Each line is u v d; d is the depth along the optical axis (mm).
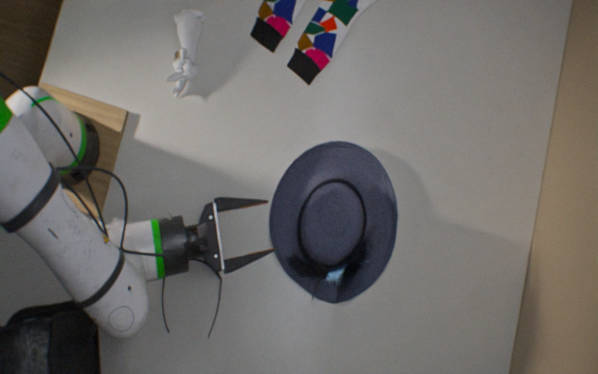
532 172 1416
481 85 1444
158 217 1401
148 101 1438
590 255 1088
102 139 1410
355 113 1435
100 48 1455
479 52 1455
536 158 1421
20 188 862
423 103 1438
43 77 1446
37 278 1381
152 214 1402
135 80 1445
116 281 982
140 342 1363
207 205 1202
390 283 1381
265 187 1410
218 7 1470
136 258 1085
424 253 1390
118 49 1455
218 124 1431
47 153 1199
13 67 2231
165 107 1436
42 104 1167
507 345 1363
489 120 1433
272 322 1369
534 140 1426
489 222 1400
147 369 1355
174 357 1358
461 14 1468
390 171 1416
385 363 1357
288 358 1358
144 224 1149
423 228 1398
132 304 1005
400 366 1356
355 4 1464
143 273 1073
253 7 1470
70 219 932
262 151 1422
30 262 1386
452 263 1387
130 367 1355
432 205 1405
